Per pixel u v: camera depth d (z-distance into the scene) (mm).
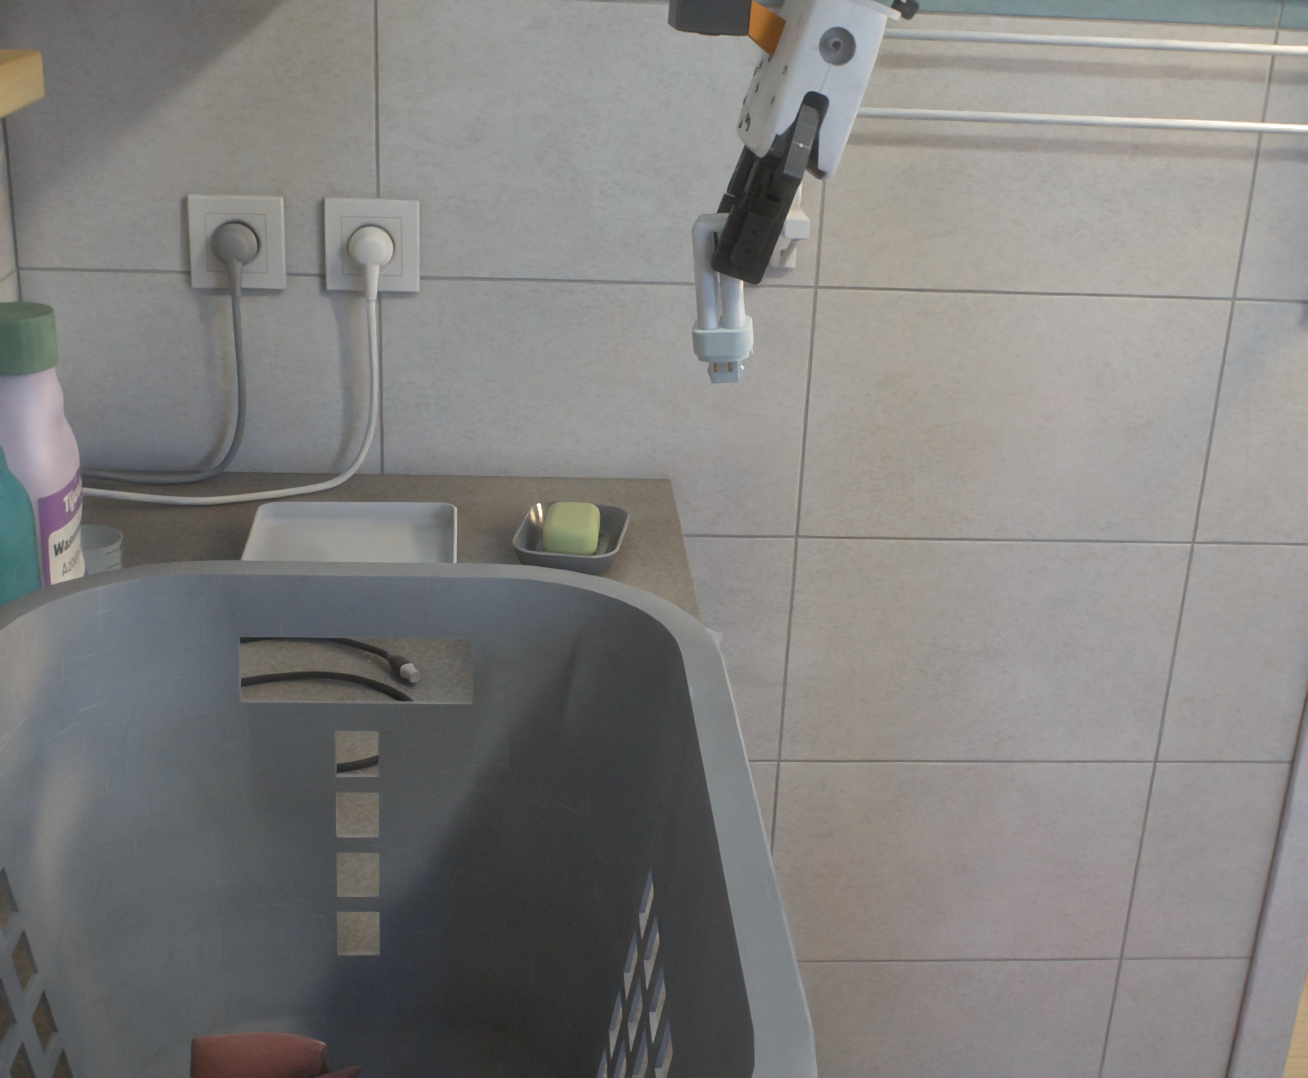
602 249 1559
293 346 1575
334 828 832
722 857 589
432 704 822
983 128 1539
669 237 1559
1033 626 1729
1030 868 1838
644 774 769
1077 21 1509
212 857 825
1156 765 1800
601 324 1585
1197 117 1547
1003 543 1693
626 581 1403
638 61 1499
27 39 1459
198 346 1569
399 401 1600
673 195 1544
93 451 1600
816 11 943
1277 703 1781
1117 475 1673
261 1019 846
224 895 830
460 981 849
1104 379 1635
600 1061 759
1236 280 1608
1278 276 1608
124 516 1494
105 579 791
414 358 1586
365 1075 815
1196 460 1673
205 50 1472
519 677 819
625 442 1629
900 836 1812
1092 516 1688
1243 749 1799
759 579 1691
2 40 1458
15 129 1487
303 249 1542
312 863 835
